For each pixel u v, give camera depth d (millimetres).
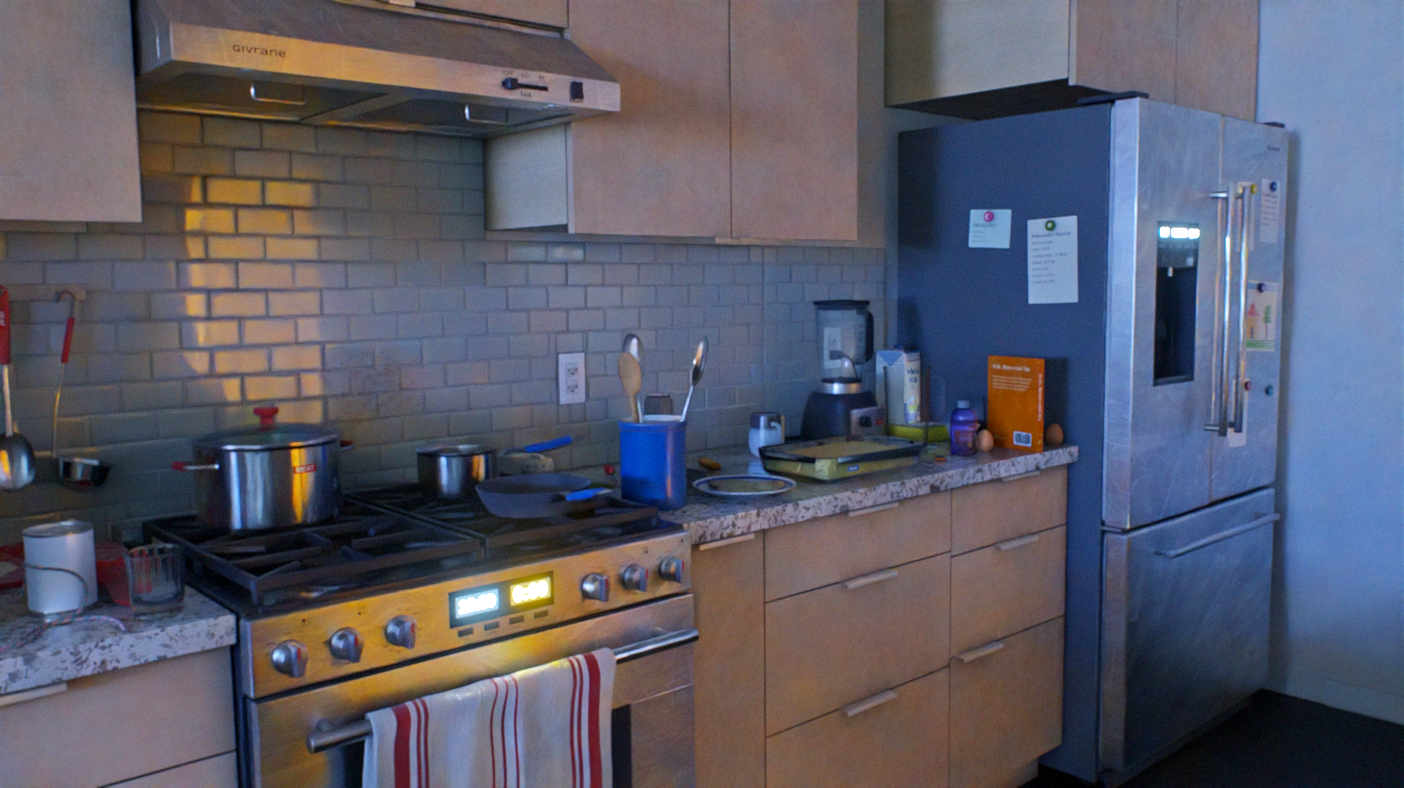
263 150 2055
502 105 1915
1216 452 3074
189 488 2006
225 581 1660
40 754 1335
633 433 2068
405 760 1512
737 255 2868
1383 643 3346
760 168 2457
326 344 2159
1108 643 2829
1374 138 3264
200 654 1453
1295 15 3399
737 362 2892
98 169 1587
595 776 1712
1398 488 3285
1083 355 2822
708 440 2842
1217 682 3178
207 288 2004
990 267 3006
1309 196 3409
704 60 2329
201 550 1662
